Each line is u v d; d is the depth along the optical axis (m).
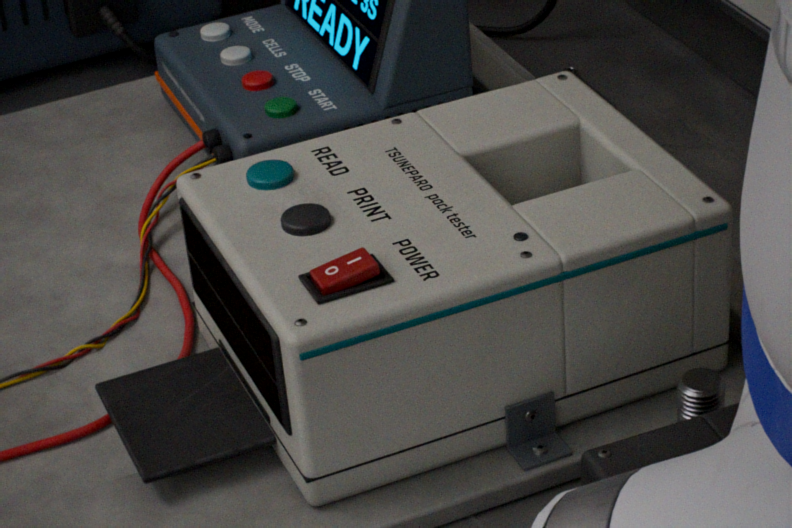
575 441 0.818
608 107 0.887
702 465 0.424
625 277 0.797
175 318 0.924
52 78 1.196
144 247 0.977
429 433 0.794
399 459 0.794
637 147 0.852
